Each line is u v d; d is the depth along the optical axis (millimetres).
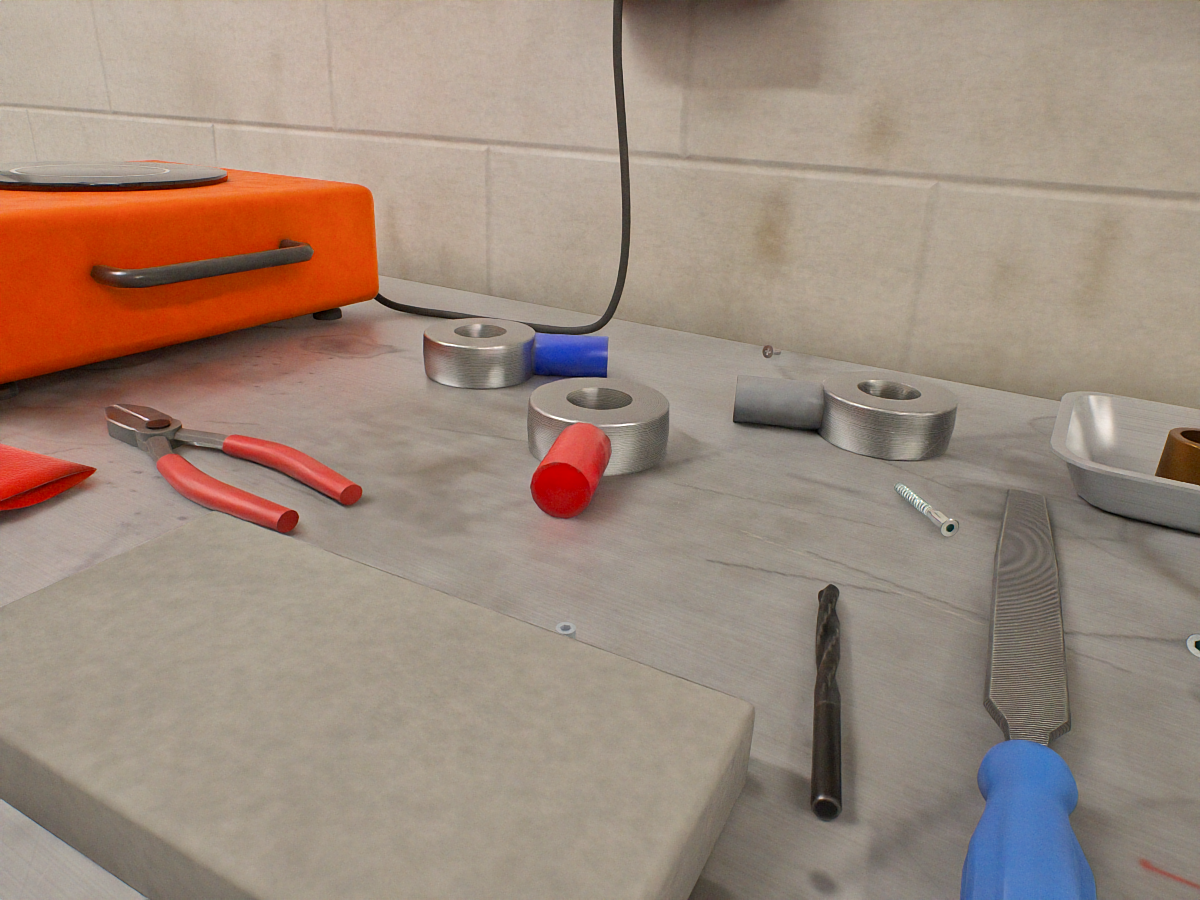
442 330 575
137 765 198
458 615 261
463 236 815
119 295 526
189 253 560
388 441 465
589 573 345
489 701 225
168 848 182
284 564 285
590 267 751
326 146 871
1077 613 332
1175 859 223
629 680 235
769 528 388
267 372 568
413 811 189
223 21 891
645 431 433
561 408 440
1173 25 492
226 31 893
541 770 202
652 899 173
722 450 474
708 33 633
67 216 491
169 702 219
